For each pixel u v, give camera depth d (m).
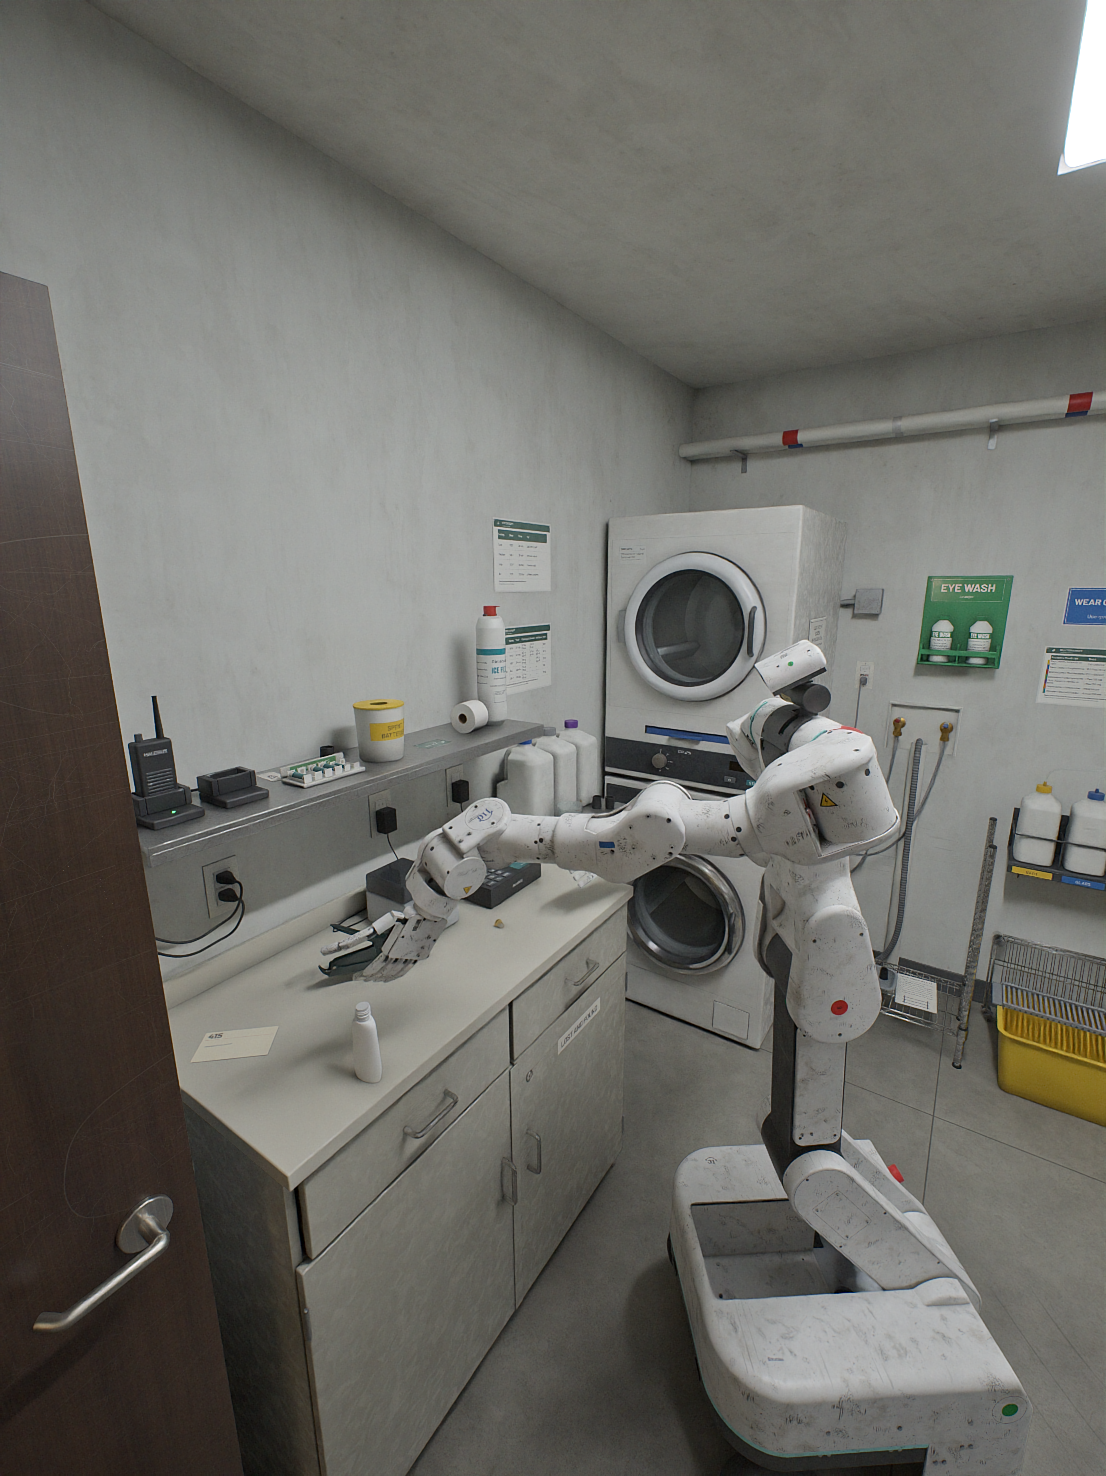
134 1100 0.782
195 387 1.157
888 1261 1.259
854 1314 1.228
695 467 2.963
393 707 1.402
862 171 1.366
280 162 1.233
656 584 2.252
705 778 2.325
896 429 2.382
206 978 1.300
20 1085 0.681
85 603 0.675
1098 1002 2.498
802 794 0.905
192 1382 0.898
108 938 0.735
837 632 2.763
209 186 1.135
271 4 0.968
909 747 2.688
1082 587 2.283
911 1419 1.133
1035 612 2.373
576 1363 1.471
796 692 1.057
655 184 1.409
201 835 1.027
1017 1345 1.503
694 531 2.175
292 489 1.339
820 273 1.817
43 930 0.681
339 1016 1.225
